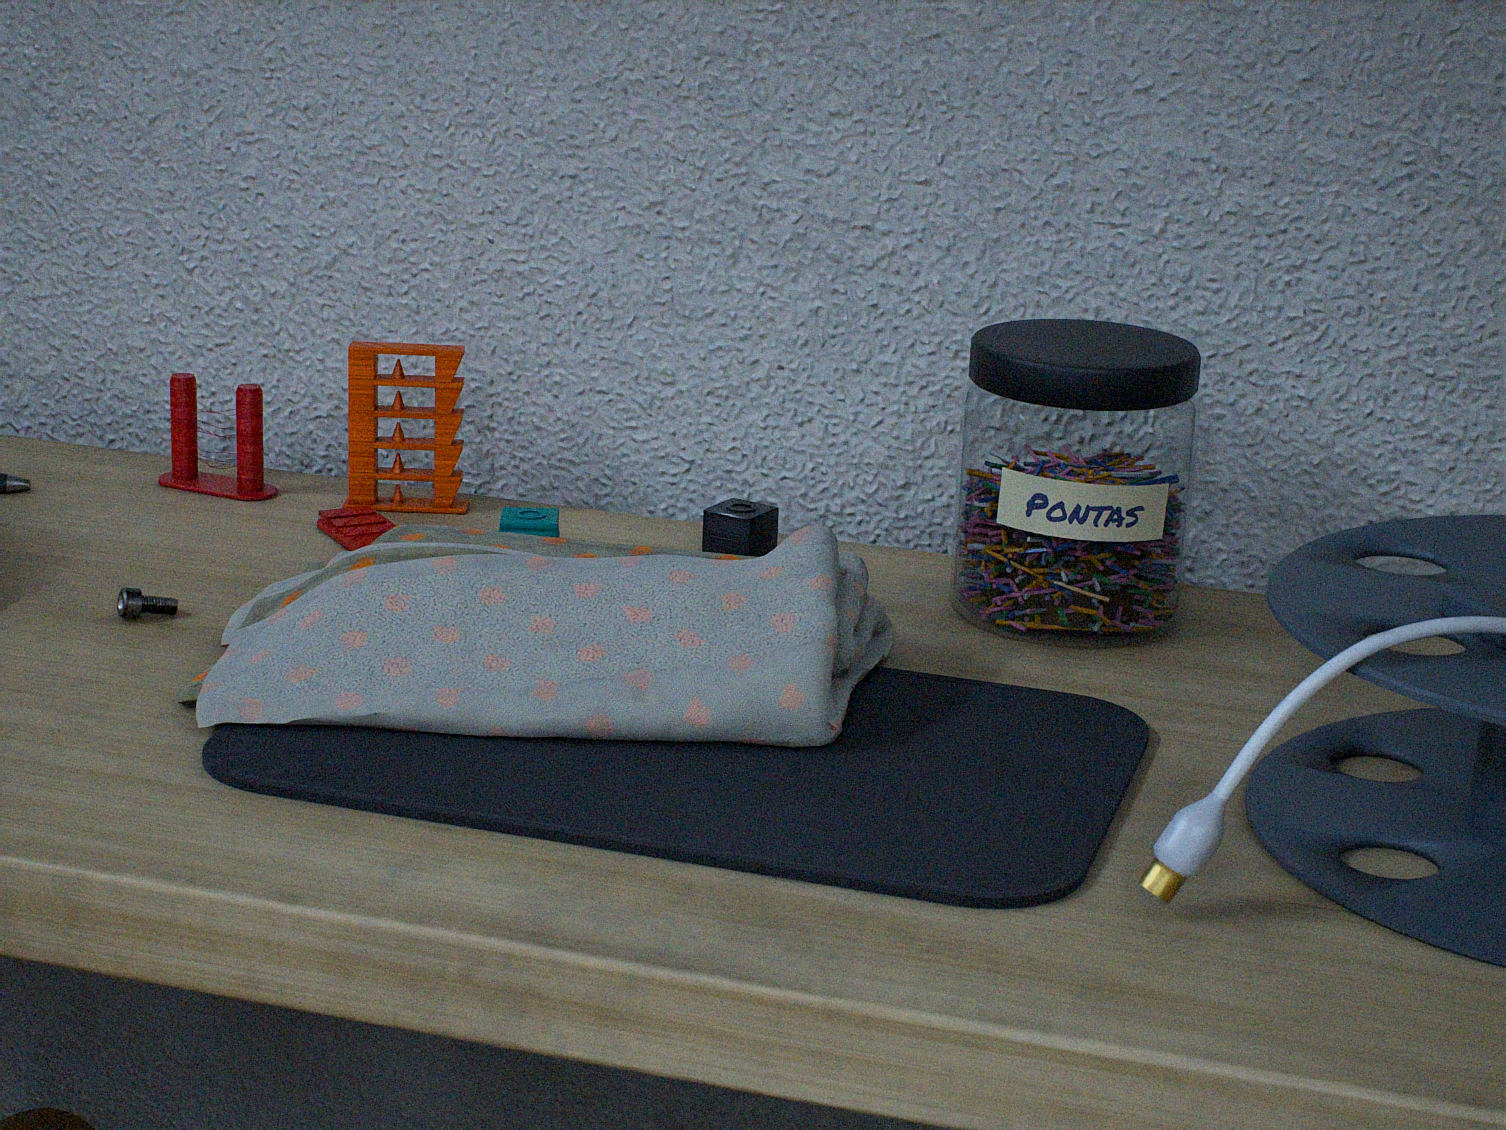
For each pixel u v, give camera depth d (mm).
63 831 729
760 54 1002
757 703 791
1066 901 714
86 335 1116
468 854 726
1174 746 825
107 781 764
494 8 1026
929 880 715
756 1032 662
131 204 1093
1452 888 725
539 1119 1158
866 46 990
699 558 849
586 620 820
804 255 1018
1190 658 903
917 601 949
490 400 1072
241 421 1026
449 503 1026
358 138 1057
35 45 1086
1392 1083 625
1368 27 938
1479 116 935
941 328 1011
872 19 986
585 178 1035
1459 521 832
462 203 1052
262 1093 1196
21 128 1098
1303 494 989
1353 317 967
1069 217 986
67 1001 1212
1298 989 670
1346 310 967
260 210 1077
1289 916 711
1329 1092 624
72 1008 1213
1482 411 963
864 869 720
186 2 1062
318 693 800
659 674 799
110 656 861
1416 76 938
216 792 759
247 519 1008
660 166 1025
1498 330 953
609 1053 676
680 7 1005
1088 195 982
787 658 798
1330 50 943
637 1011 670
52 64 1086
